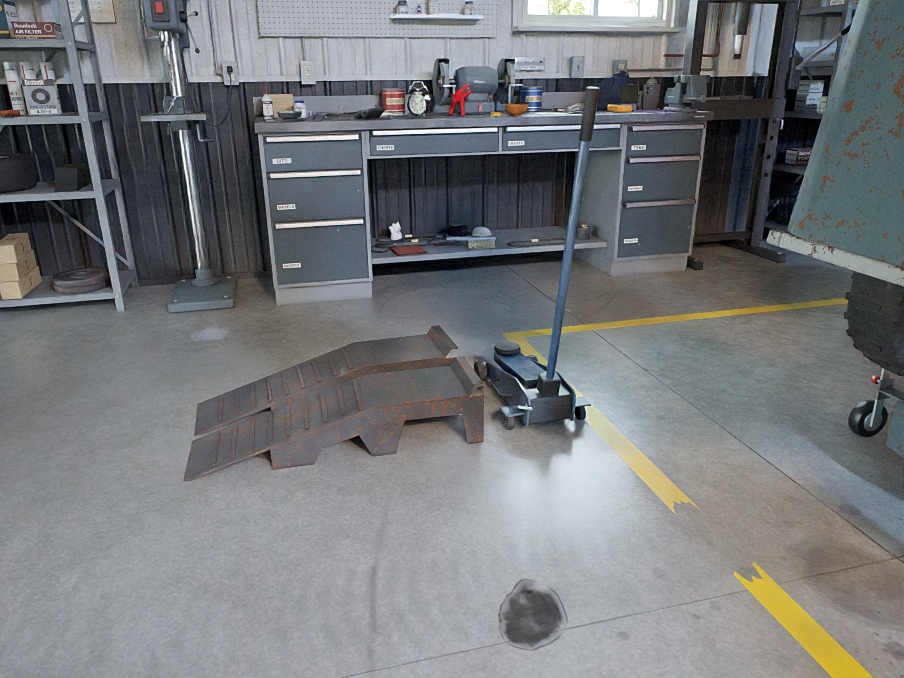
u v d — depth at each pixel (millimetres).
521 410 2205
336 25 3628
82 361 2815
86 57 3424
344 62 3736
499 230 4228
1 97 3377
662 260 3974
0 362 2814
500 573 1582
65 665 1345
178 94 3340
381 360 2351
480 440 2150
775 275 3920
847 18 3898
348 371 2305
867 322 1559
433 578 1568
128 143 3599
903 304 1478
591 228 4089
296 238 3366
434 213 4153
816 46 4422
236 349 2923
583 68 4019
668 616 1450
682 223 3890
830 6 3997
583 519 1772
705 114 3659
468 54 3888
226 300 3429
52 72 3263
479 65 3924
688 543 1677
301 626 1434
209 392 2521
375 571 1593
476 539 1700
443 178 4094
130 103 3542
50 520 1792
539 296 3589
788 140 4605
